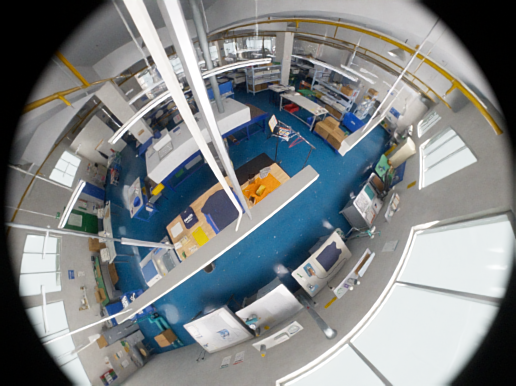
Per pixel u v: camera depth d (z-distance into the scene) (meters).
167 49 2.682
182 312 2.303
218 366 0.910
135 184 2.604
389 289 0.734
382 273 0.982
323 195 3.271
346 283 1.365
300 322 1.380
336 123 3.223
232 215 2.292
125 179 3.696
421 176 1.225
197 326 1.561
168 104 4.209
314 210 3.156
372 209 2.313
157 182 2.472
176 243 2.084
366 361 0.286
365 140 4.079
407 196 1.421
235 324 1.635
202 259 0.319
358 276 1.378
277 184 2.461
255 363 0.842
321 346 0.706
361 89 4.194
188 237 2.139
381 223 1.876
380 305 0.676
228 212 2.308
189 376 0.680
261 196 2.395
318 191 3.304
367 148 3.920
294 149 3.715
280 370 0.609
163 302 2.338
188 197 3.303
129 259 2.659
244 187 2.455
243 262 2.824
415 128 2.382
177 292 2.500
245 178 2.509
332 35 1.303
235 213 2.302
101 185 3.583
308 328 1.138
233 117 2.627
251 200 2.268
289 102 4.653
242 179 2.504
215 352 1.348
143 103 4.733
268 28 1.731
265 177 2.506
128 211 3.206
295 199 3.244
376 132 4.423
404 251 0.859
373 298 0.803
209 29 1.009
